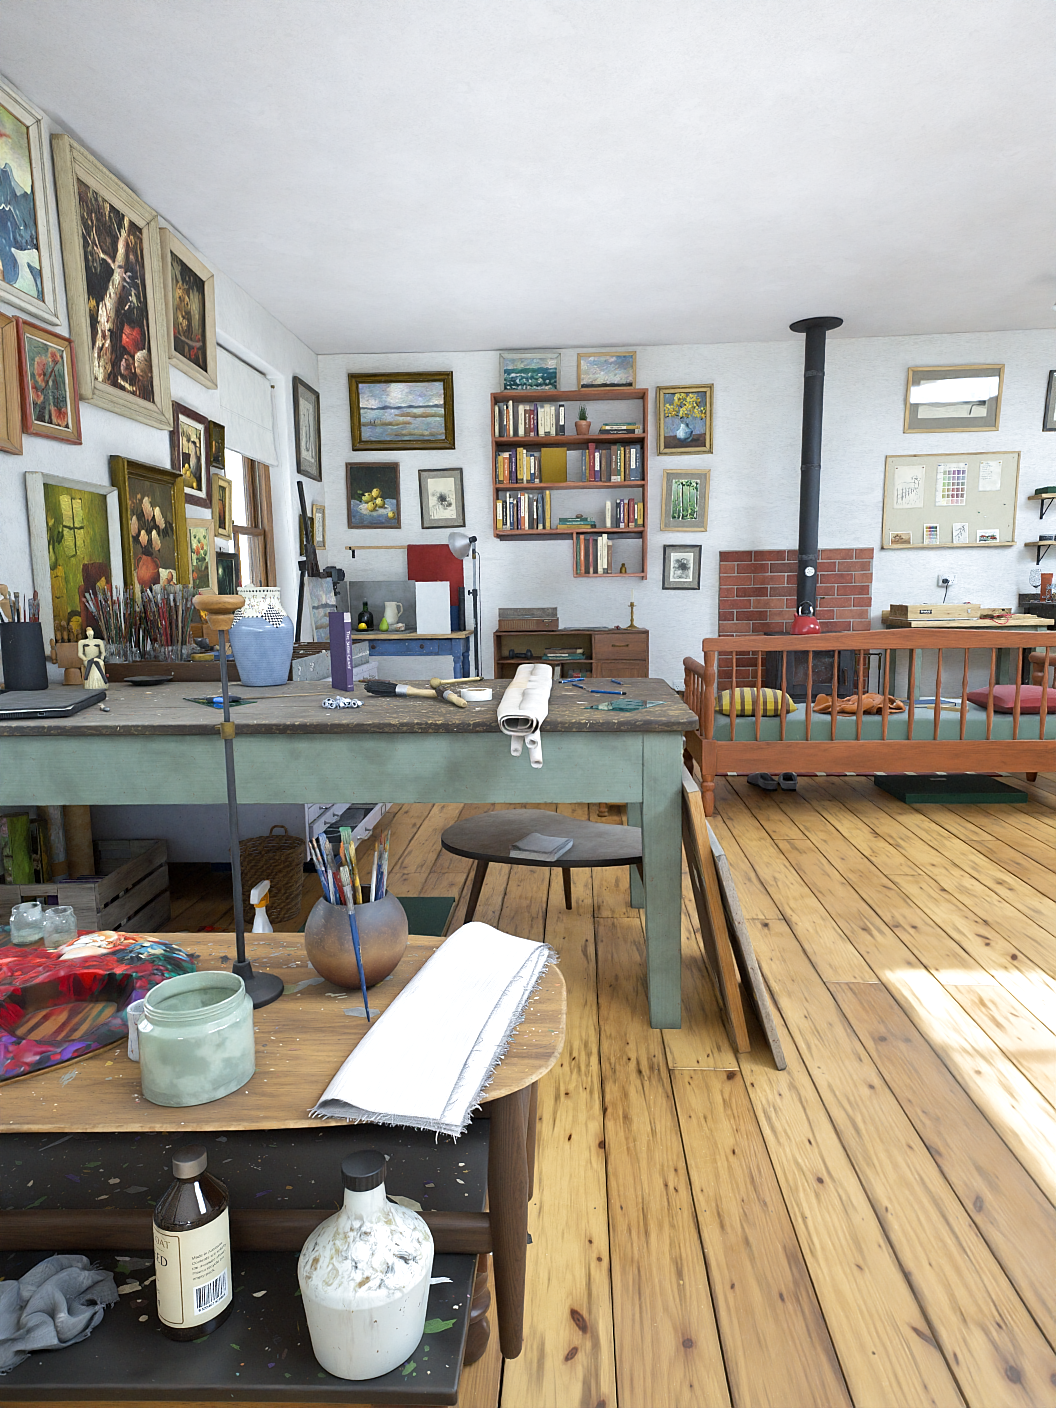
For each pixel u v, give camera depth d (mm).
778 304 5573
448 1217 1009
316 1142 1215
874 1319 1335
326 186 3859
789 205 4136
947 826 3915
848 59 3021
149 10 2725
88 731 2121
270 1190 1123
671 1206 1567
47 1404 900
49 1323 907
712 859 1998
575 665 6765
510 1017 1076
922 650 6649
